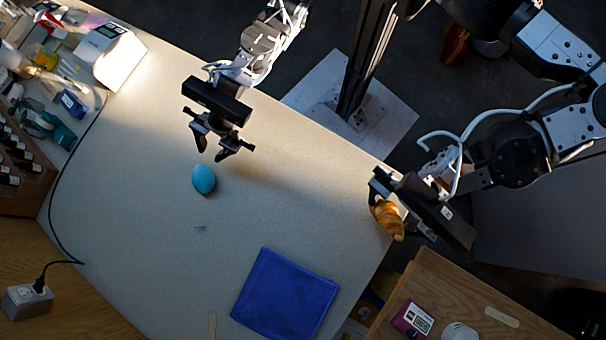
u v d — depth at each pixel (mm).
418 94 1517
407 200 320
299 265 637
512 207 1021
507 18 282
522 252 933
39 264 547
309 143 695
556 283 1244
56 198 696
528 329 446
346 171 677
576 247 658
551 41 235
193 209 674
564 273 696
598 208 583
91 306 570
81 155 720
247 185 680
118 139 723
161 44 782
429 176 393
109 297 633
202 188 631
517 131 278
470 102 1496
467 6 290
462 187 309
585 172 638
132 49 718
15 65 709
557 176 764
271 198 671
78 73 784
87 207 686
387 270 793
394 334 468
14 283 430
